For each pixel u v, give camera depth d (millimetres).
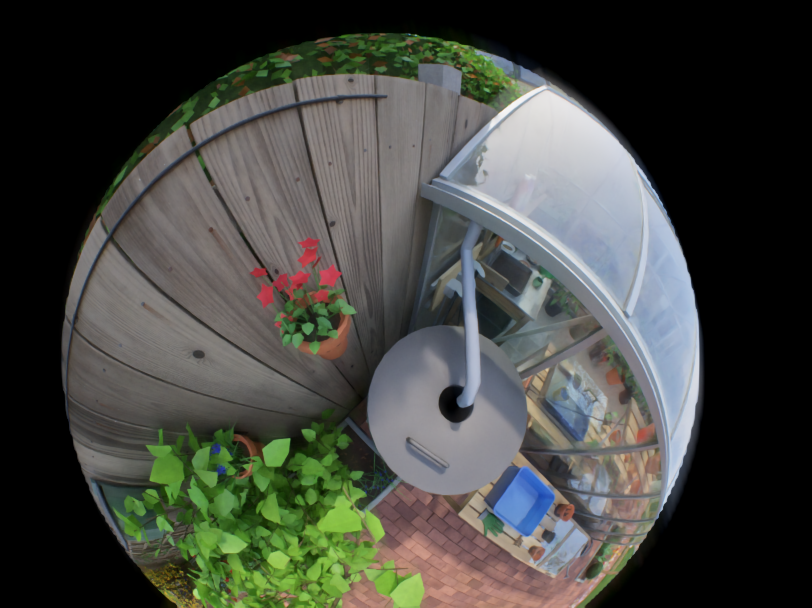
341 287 489
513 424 473
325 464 699
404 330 1224
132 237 72
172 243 134
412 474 446
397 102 164
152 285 139
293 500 621
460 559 1125
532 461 1421
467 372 421
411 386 527
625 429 378
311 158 197
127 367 141
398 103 167
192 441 294
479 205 357
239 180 151
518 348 1863
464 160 347
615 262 1925
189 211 127
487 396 507
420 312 1222
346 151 218
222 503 318
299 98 94
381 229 438
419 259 702
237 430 519
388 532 1281
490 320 1569
